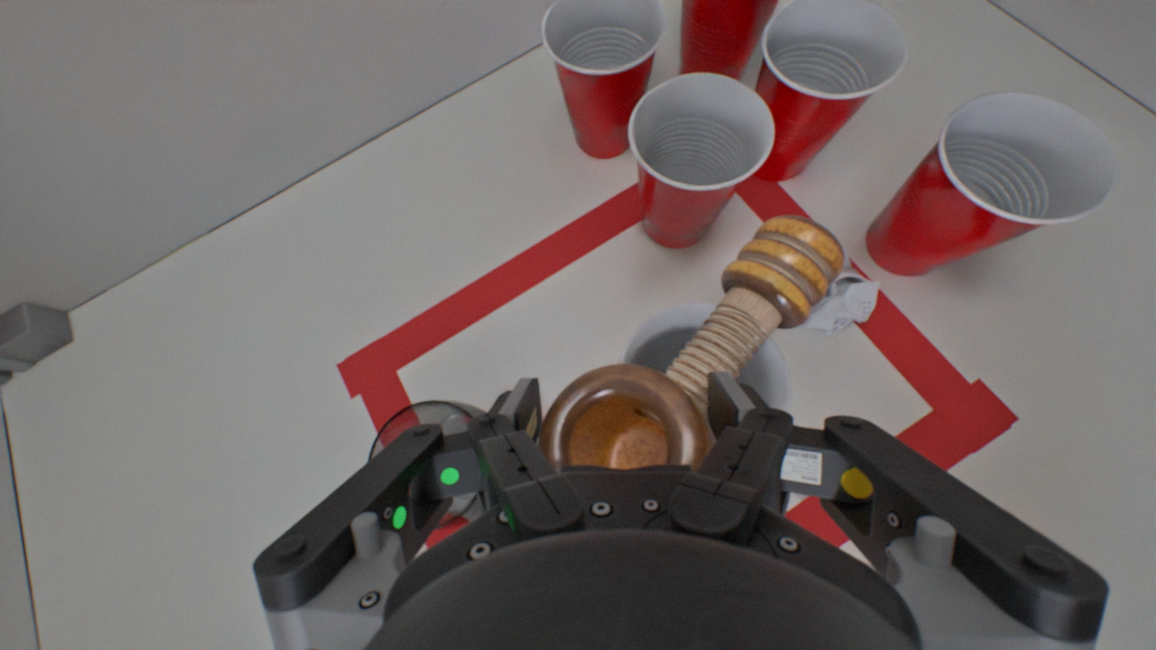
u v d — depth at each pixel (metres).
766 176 0.392
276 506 0.359
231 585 0.343
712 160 0.357
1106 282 0.346
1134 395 0.320
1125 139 0.380
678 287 0.381
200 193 0.414
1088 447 0.313
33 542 0.370
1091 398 0.322
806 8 0.317
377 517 0.095
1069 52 0.410
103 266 0.420
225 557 0.350
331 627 0.076
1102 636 0.280
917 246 0.317
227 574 0.346
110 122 0.333
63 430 0.399
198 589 0.345
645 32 0.353
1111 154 0.254
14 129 0.307
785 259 0.164
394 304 0.404
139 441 0.388
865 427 0.109
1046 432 0.318
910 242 0.320
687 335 0.288
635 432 0.195
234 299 0.423
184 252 0.446
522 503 0.077
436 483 0.124
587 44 0.379
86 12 0.280
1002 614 0.066
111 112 0.328
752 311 0.168
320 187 0.454
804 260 0.163
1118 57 0.386
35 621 1.145
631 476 0.097
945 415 0.328
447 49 0.430
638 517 0.084
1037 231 0.364
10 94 0.292
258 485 0.365
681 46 0.402
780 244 0.167
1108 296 0.342
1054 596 0.060
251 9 0.324
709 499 0.074
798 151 0.350
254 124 0.390
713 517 0.070
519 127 0.451
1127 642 0.278
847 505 0.110
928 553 0.074
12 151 0.316
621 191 0.416
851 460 0.102
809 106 0.302
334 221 0.439
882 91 0.420
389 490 0.100
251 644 0.329
